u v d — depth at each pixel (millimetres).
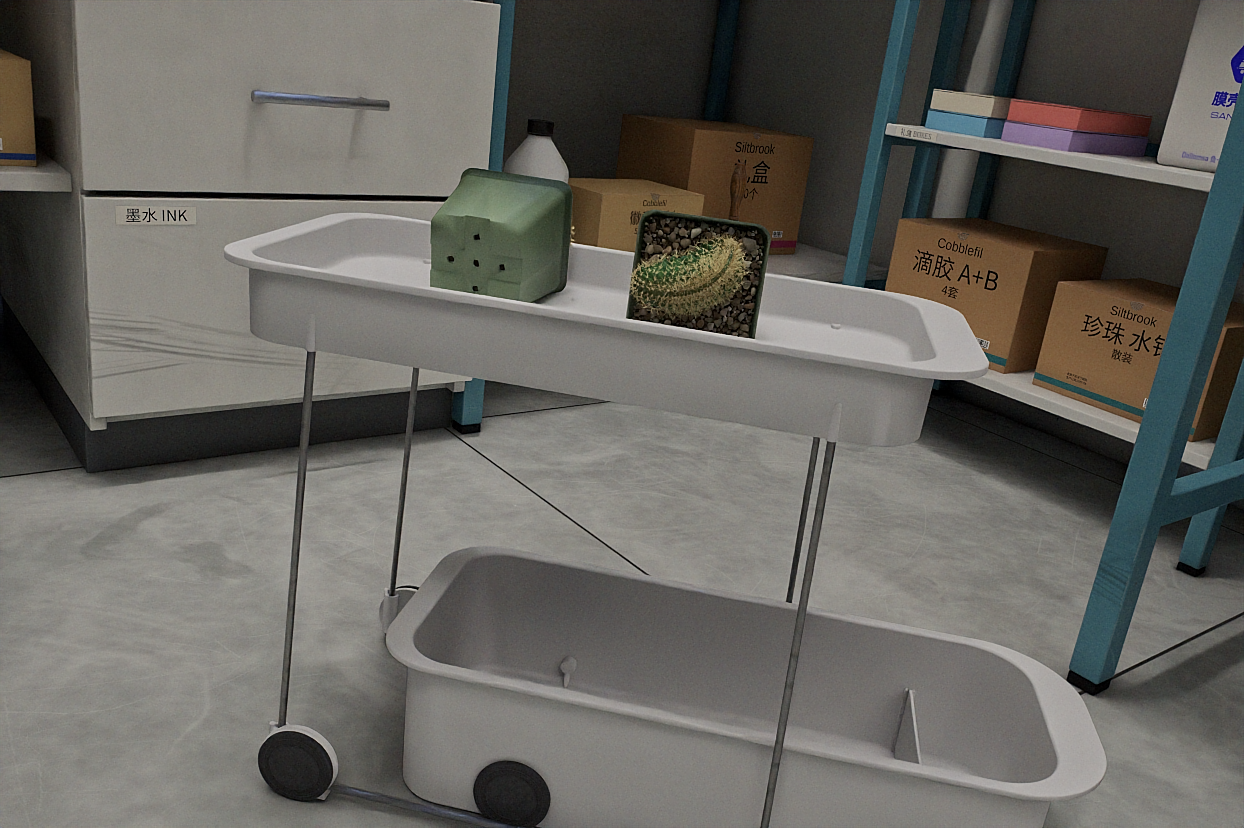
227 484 1153
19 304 1384
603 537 1140
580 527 1157
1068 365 1368
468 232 659
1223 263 826
